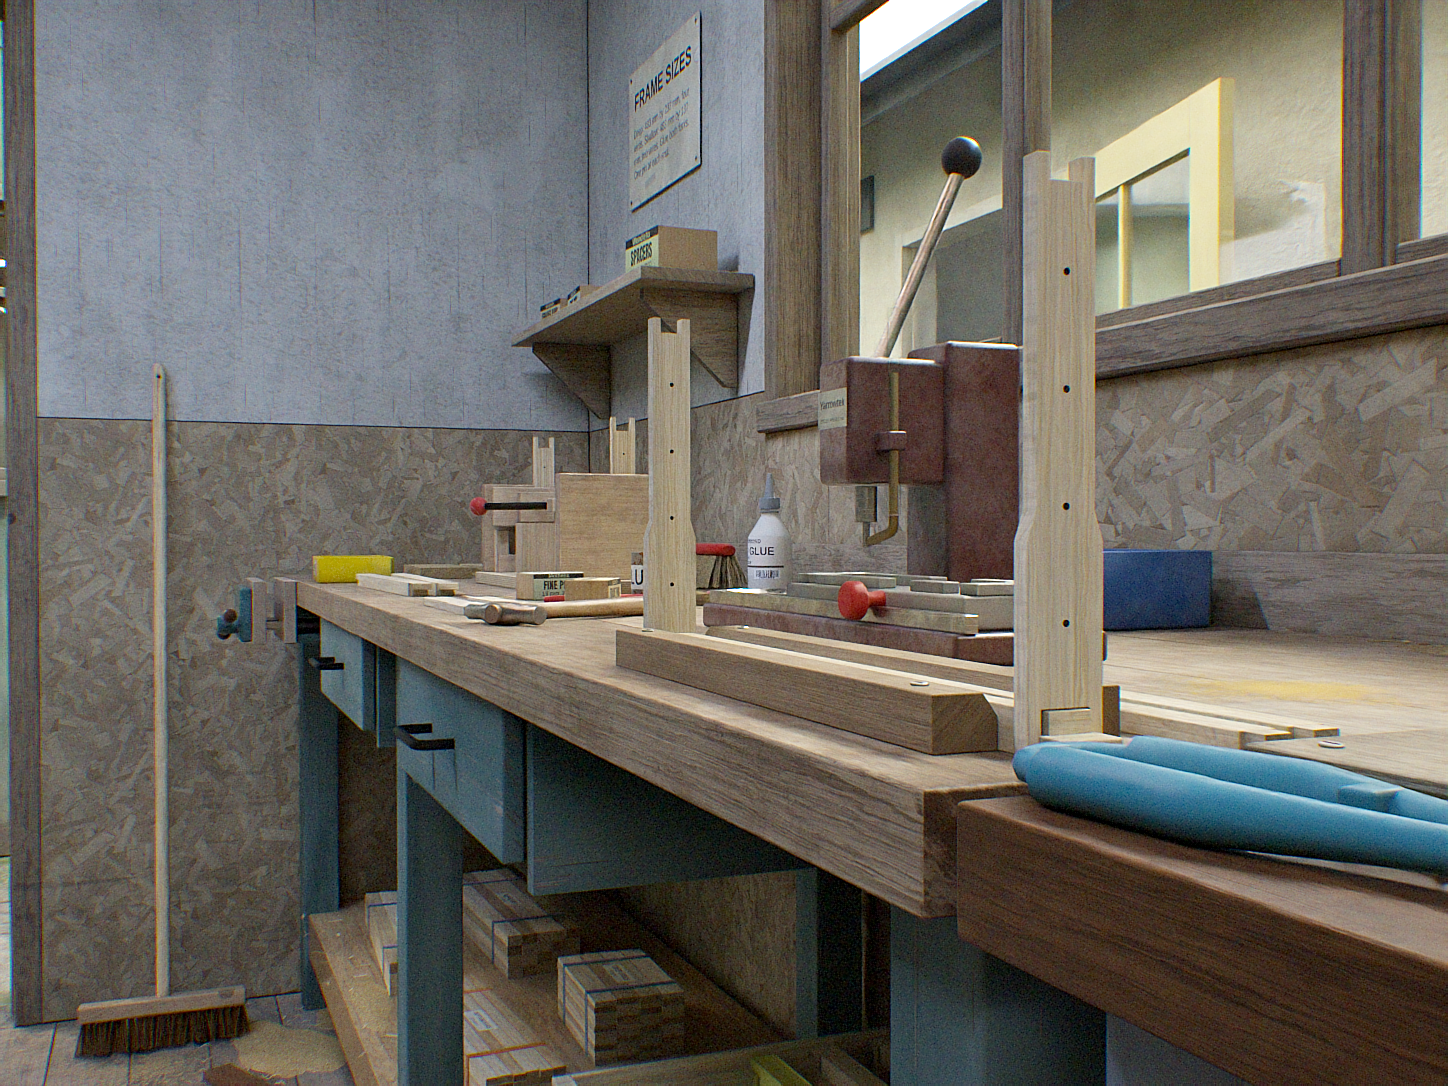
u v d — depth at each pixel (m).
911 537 1.155
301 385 2.964
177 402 2.871
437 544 3.078
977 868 0.437
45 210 2.774
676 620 0.940
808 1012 1.920
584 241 3.197
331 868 2.878
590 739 0.827
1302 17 3.370
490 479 3.121
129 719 2.844
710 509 2.512
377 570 2.418
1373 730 0.606
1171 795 0.384
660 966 2.512
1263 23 3.488
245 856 2.933
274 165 2.937
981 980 0.509
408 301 3.047
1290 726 0.552
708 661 0.756
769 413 2.222
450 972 1.704
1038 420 0.527
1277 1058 0.321
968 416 1.107
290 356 2.955
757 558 1.944
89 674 2.815
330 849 2.877
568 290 3.184
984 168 4.662
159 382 2.828
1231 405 1.295
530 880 1.080
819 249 2.259
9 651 2.825
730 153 2.412
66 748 2.800
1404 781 0.395
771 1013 2.275
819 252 2.259
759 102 2.295
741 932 2.392
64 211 2.787
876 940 1.943
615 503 1.957
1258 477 1.264
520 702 0.985
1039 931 0.407
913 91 4.461
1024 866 0.414
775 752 0.580
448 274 3.080
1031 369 0.529
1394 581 1.107
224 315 2.904
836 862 0.528
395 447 3.041
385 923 2.591
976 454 1.111
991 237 5.747
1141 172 3.606
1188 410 1.349
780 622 1.123
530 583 1.782
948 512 1.104
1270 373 1.250
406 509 3.051
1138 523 1.419
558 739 1.079
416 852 1.687
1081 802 0.416
